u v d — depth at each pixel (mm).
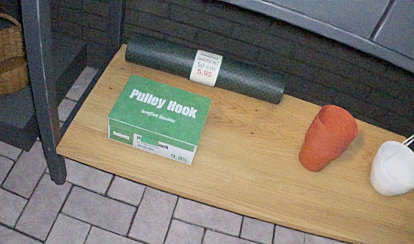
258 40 1156
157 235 1016
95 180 1088
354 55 1104
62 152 902
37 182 1037
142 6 1156
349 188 1013
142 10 1168
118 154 930
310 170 1023
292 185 980
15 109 1043
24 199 988
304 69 1193
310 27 517
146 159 938
